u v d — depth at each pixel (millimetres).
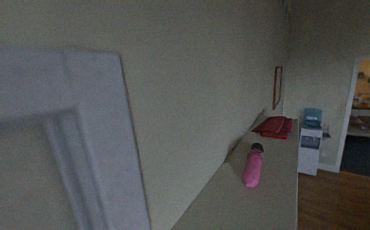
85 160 199
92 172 207
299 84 2989
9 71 132
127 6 228
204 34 413
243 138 801
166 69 306
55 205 241
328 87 2765
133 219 252
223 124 576
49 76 153
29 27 149
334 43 2584
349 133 4168
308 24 2703
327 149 3002
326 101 2829
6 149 195
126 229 243
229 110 616
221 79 528
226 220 370
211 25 440
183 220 378
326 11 2542
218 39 484
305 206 2341
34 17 151
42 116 162
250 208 396
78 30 181
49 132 212
